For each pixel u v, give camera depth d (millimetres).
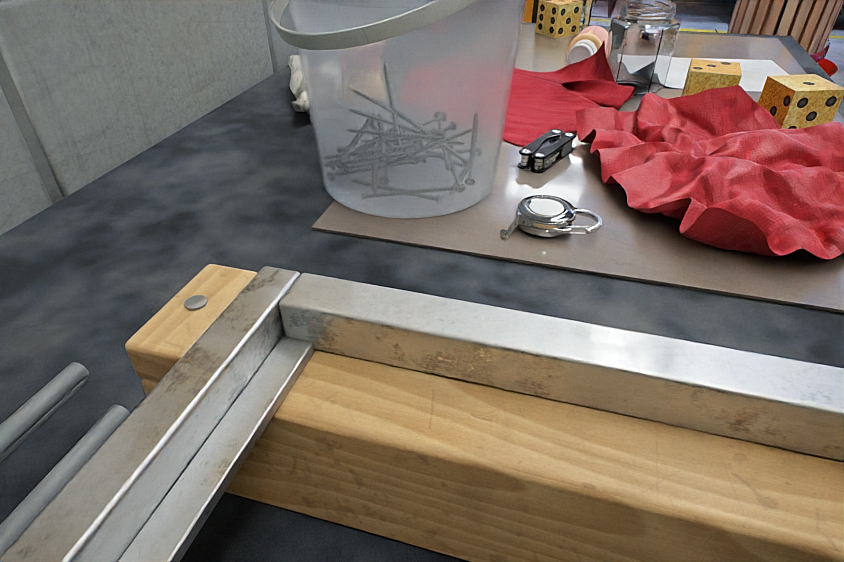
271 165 565
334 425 216
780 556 184
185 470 193
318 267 422
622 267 414
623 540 203
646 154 525
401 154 488
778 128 580
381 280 409
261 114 679
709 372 204
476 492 212
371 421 217
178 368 206
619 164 519
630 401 213
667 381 203
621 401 214
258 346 229
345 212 481
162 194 516
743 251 424
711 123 589
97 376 333
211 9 671
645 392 208
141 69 583
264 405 216
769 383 200
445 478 213
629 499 192
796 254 427
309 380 234
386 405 223
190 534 176
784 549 182
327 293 242
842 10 4414
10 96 459
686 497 191
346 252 438
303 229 466
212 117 671
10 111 459
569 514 204
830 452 200
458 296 393
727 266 415
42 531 157
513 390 227
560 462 202
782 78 602
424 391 229
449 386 231
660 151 524
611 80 708
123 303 388
